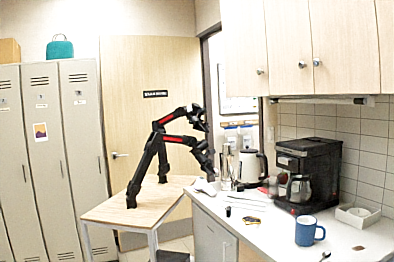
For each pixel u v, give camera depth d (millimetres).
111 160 2437
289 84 1150
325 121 1337
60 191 2036
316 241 930
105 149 2586
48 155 1974
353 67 826
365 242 863
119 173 2483
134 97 2467
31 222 1972
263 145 1906
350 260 776
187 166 2784
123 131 2458
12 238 1923
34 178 1951
